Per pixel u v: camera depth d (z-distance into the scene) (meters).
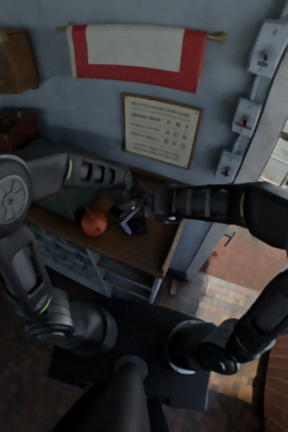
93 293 1.529
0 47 0.480
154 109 0.638
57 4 0.436
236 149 0.626
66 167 0.289
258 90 0.451
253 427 0.960
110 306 0.571
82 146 0.920
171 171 0.838
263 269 1.659
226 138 0.626
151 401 0.396
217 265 1.688
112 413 0.086
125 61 0.470
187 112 0.602
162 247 0.723
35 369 1.124
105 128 0.791
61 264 1.295
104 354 0.487
